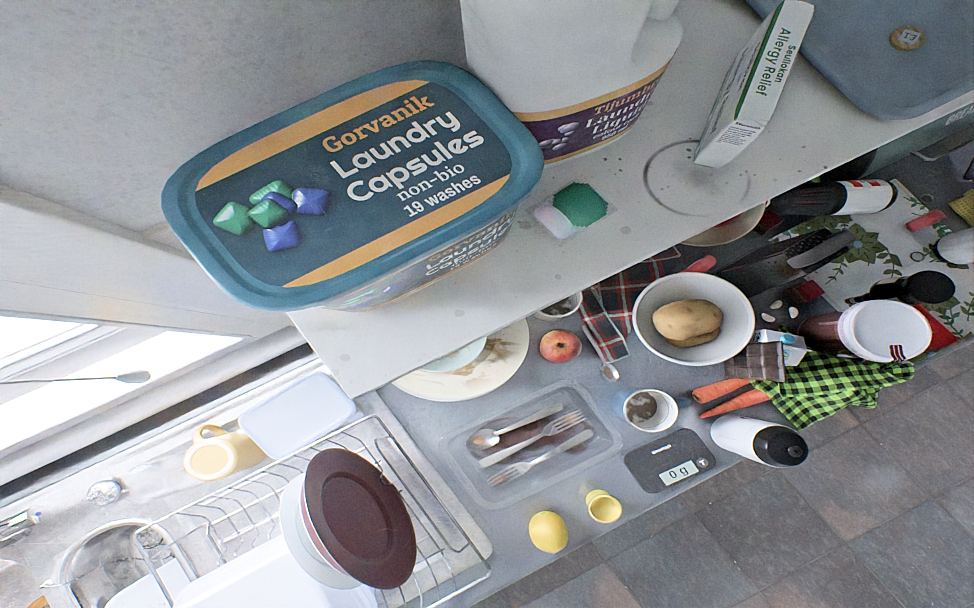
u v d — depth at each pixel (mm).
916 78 345
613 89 252
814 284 837
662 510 1660
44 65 219
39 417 711
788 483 1678
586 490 809
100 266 351
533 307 318
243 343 755
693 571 1627
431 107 229
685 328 752
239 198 221
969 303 867
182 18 226
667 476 798
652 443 807
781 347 683
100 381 720
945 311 864
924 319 716
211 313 575
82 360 619
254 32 249
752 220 820
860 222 893
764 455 664
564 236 319
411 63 232
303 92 304
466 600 779
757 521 1656
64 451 749
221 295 500
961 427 1715
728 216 330
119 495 793
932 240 887
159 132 281
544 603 1608
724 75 348
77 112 247
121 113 258
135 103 256
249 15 239
